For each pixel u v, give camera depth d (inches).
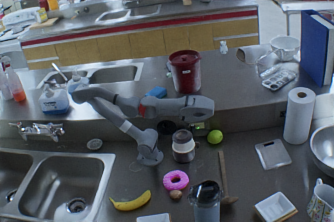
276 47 67.22
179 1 149.12
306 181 33.91
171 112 40.31
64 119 53.74
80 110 55.96
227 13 126.04
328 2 106.91
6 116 58.19
